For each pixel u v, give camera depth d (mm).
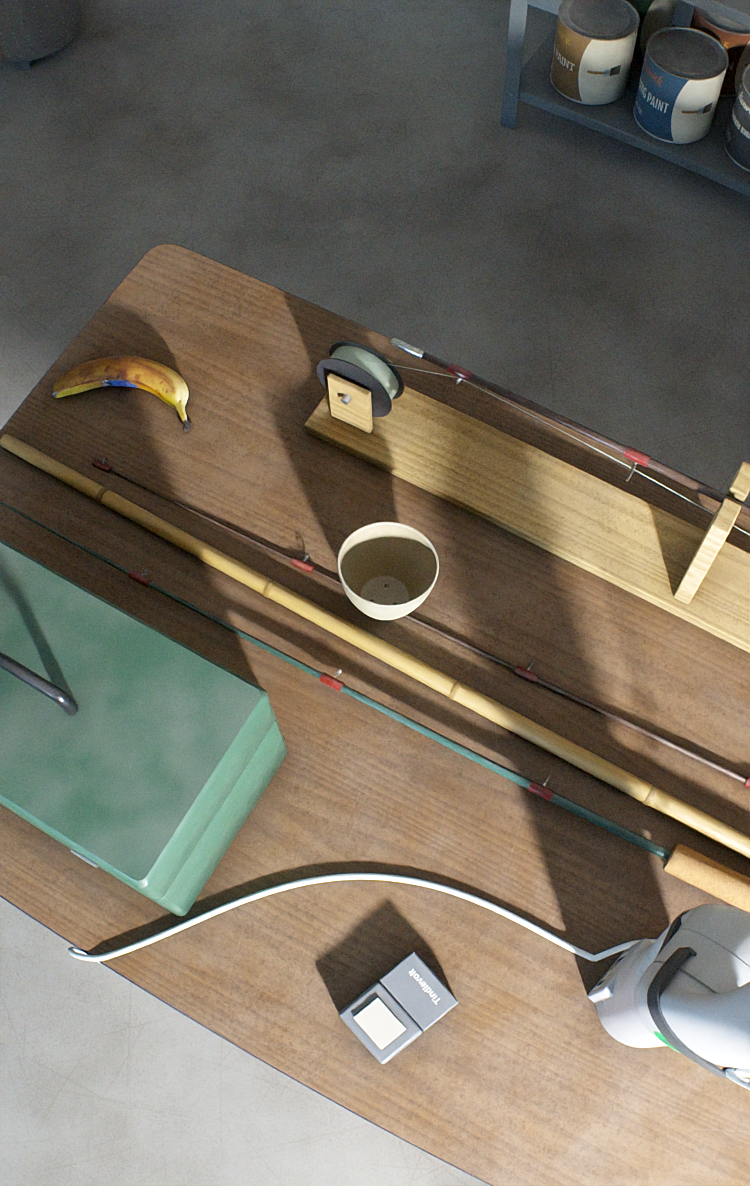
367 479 1296
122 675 1005
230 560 1239
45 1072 1714
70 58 2598
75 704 984
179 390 1316
